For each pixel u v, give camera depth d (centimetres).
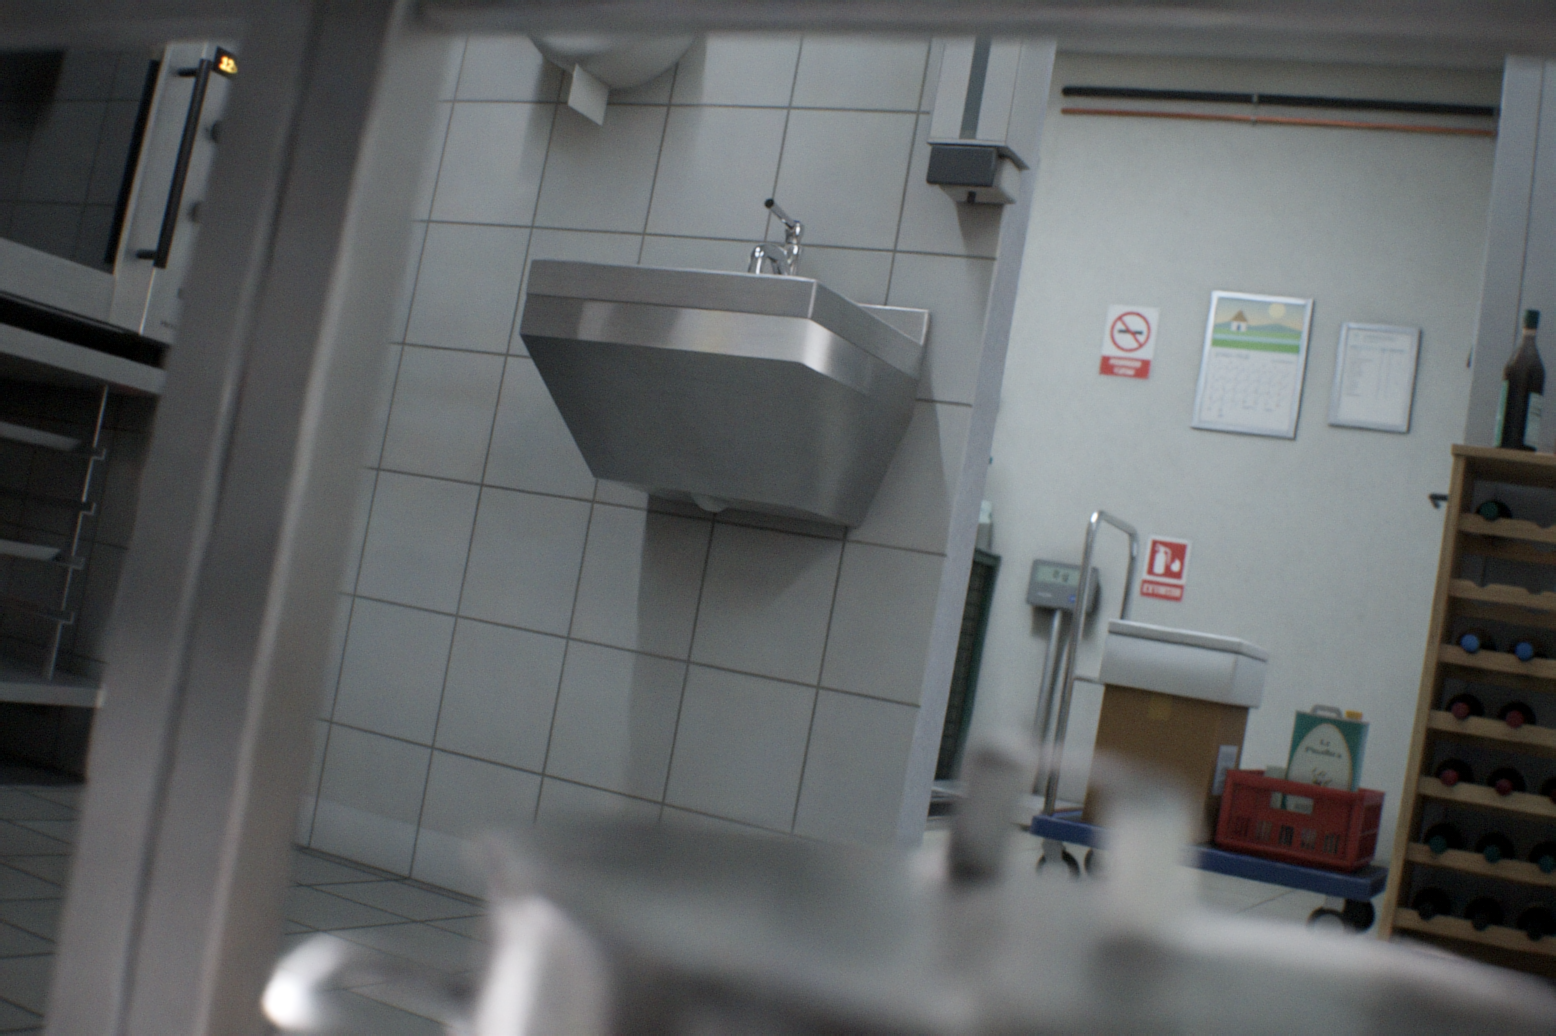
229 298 69.1
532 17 66.5
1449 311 547.4
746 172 253.2
